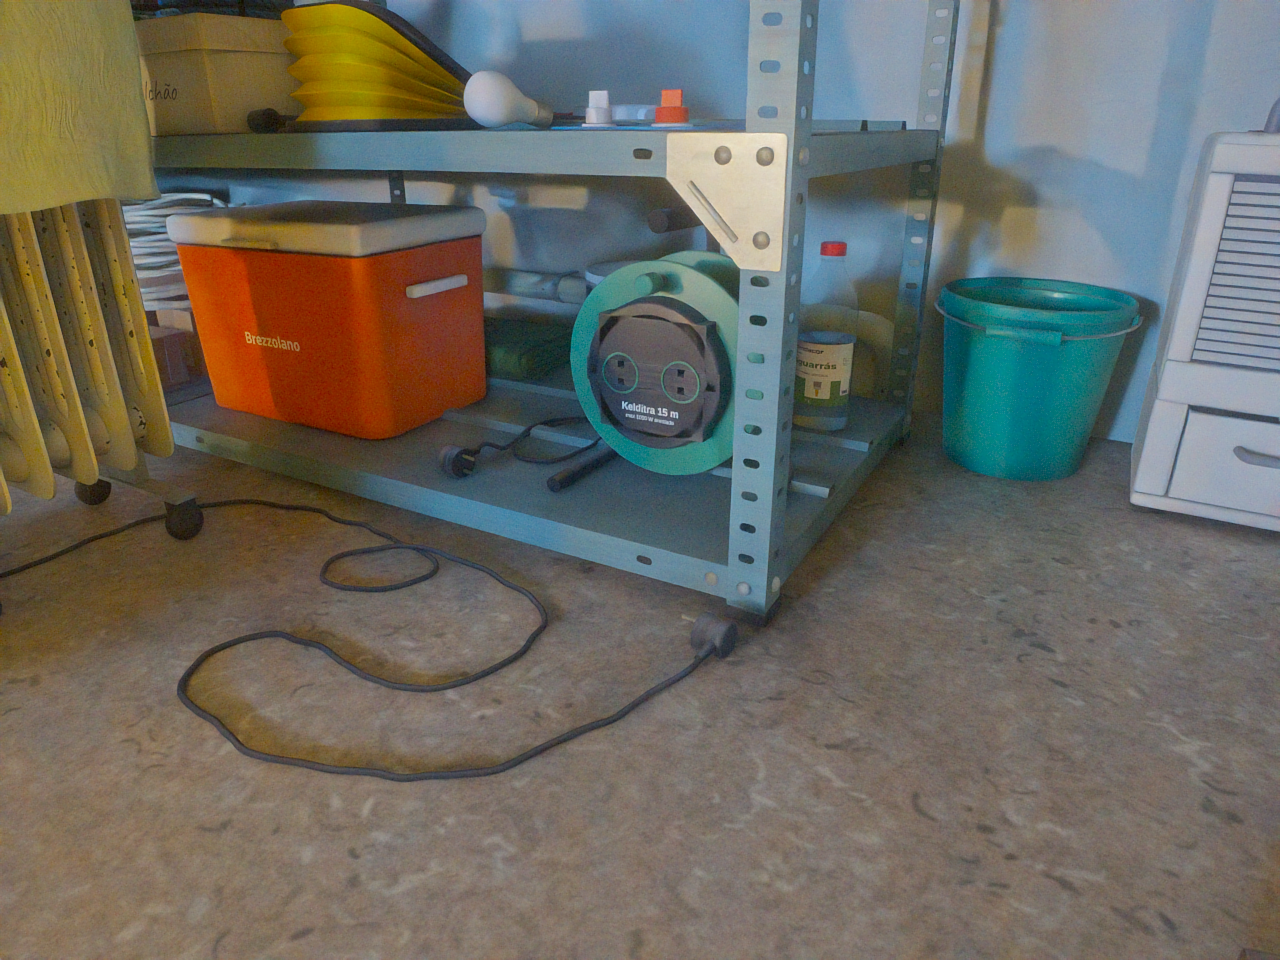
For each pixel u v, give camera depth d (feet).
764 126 2.100
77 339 2.966
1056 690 2.347
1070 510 3.440
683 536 2.842
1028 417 3.569
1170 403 3.190
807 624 2.669
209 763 2.080
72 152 2.417
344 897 1.718
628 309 2.829
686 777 2.047
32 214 2.805
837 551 3.120
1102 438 4.225
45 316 2.731
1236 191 2.869
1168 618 2.683
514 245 5.592
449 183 5.672
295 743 2.153
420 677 2.416
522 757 2.087
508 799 1.979
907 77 4.078
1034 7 3.713
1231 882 1.729
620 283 2.900
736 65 4.462
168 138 3.245
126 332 3.032
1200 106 3.543
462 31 5.202
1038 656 2.499
